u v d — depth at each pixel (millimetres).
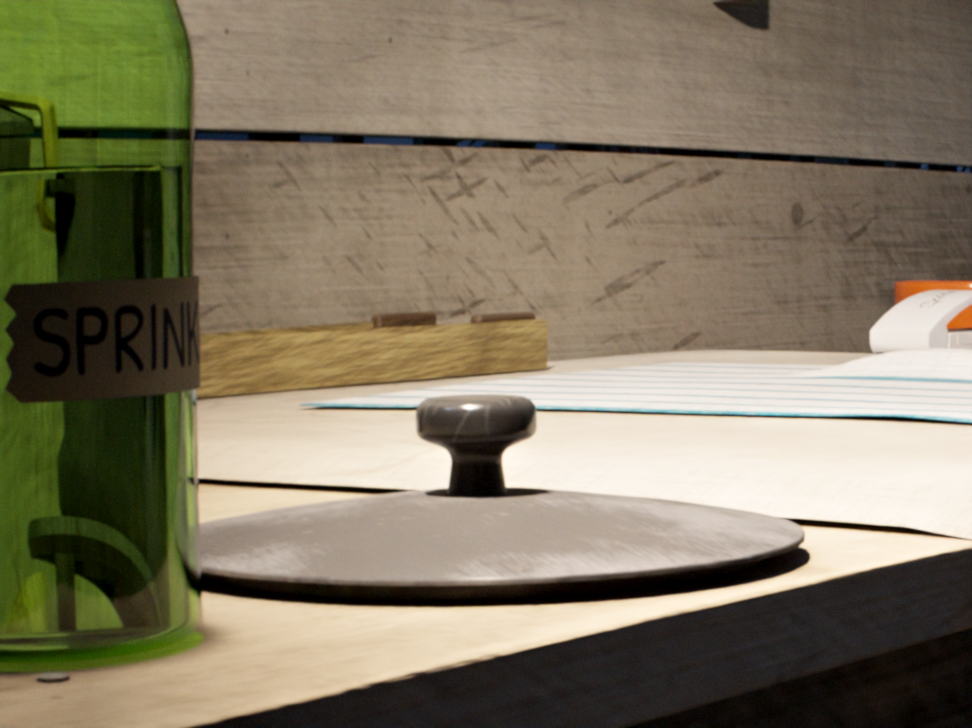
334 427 900
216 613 520
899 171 1793
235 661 461
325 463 793
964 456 772
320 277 1270
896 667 678
